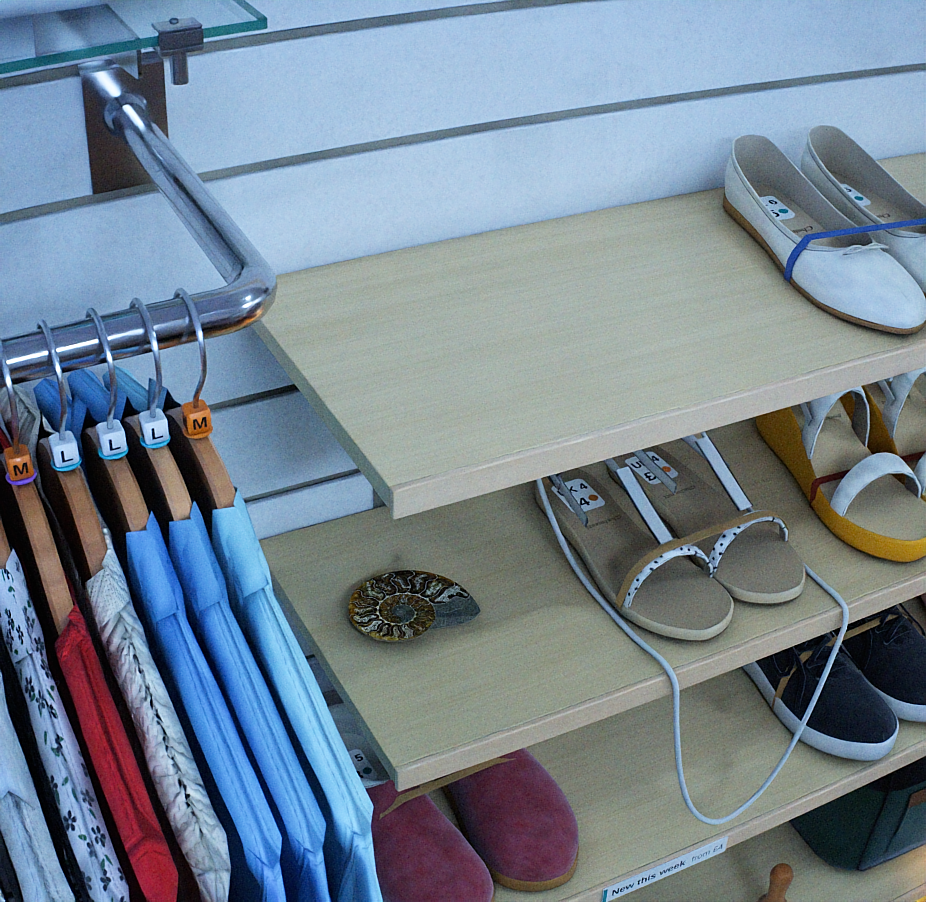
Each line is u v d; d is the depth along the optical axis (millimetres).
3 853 824
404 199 1103
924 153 1336
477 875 1164
